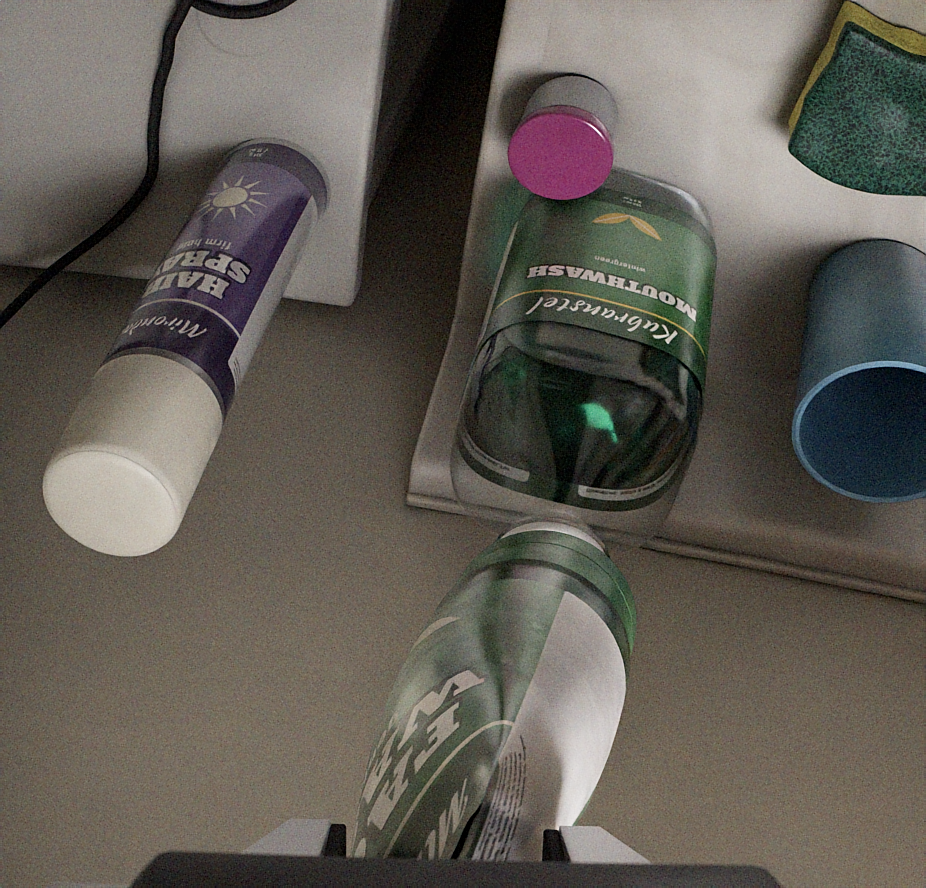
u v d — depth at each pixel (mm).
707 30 508
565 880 76
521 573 251
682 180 565
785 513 603
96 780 484
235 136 571
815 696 578
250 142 570
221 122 564
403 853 172
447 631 224
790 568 609
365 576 565
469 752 168
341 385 628
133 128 565
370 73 547
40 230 608
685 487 600
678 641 580
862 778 558
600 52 518
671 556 607
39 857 461
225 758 502
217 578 549
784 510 604
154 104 549
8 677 500
